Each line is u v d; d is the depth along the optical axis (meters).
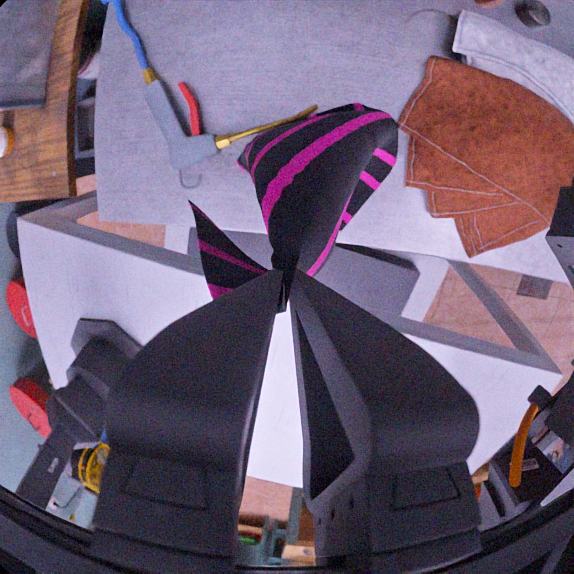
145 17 0.241
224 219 0.355
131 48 0.262
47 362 0.538
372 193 0.319
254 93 0.285
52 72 0.319
